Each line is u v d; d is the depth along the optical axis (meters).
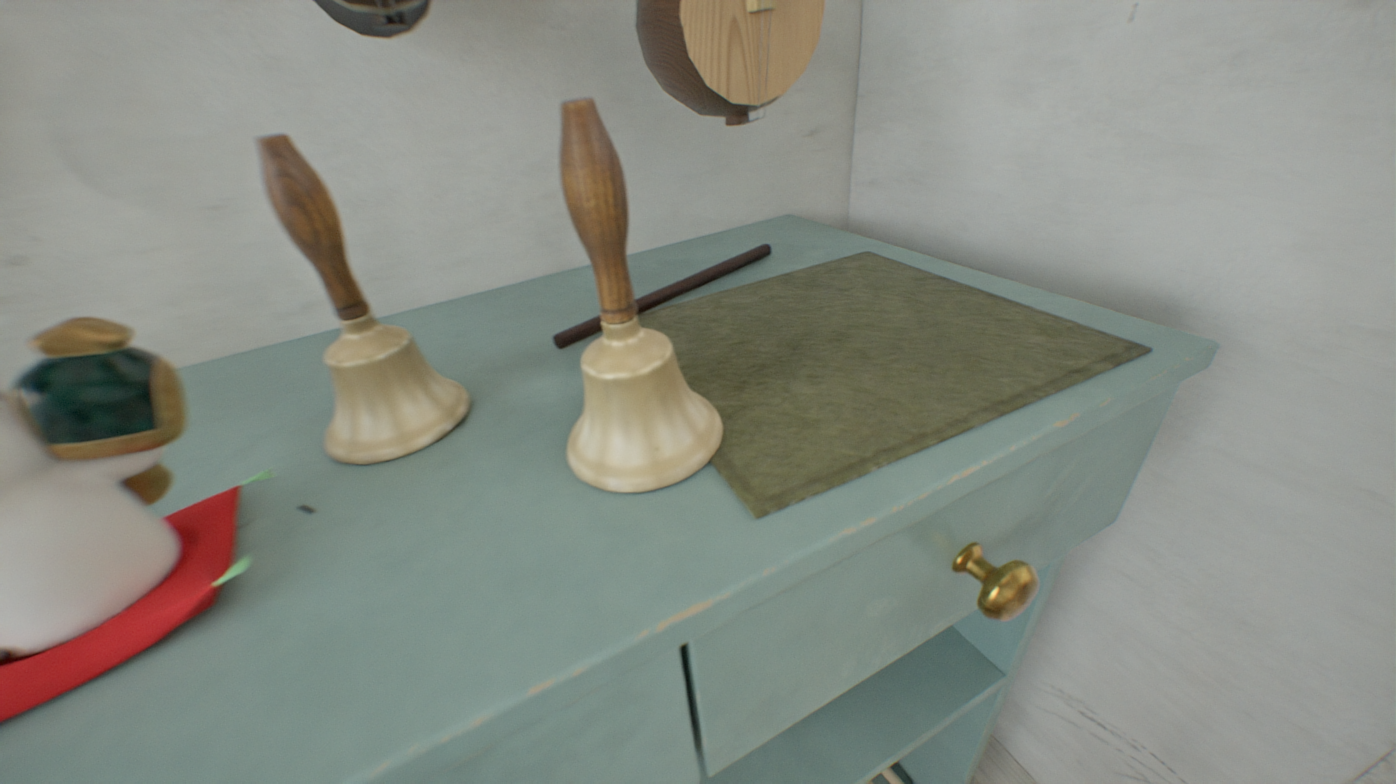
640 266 0.515
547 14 0.433
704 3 0.339
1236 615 0.409
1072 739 0.589
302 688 0.180
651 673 0.203
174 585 0.208
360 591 0.213
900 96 0.537
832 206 0.643
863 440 0.255
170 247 0.394
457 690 0.174
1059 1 0.391
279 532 0.248
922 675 0.496
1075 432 0.264
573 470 0.261
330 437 0.297
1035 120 0.431
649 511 0.234
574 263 0.534
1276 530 0.371
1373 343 0.305
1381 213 0.289
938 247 0.551
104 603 0.199
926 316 0.357
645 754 0.227
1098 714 0.548
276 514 0.259
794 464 0.246
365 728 0.167
